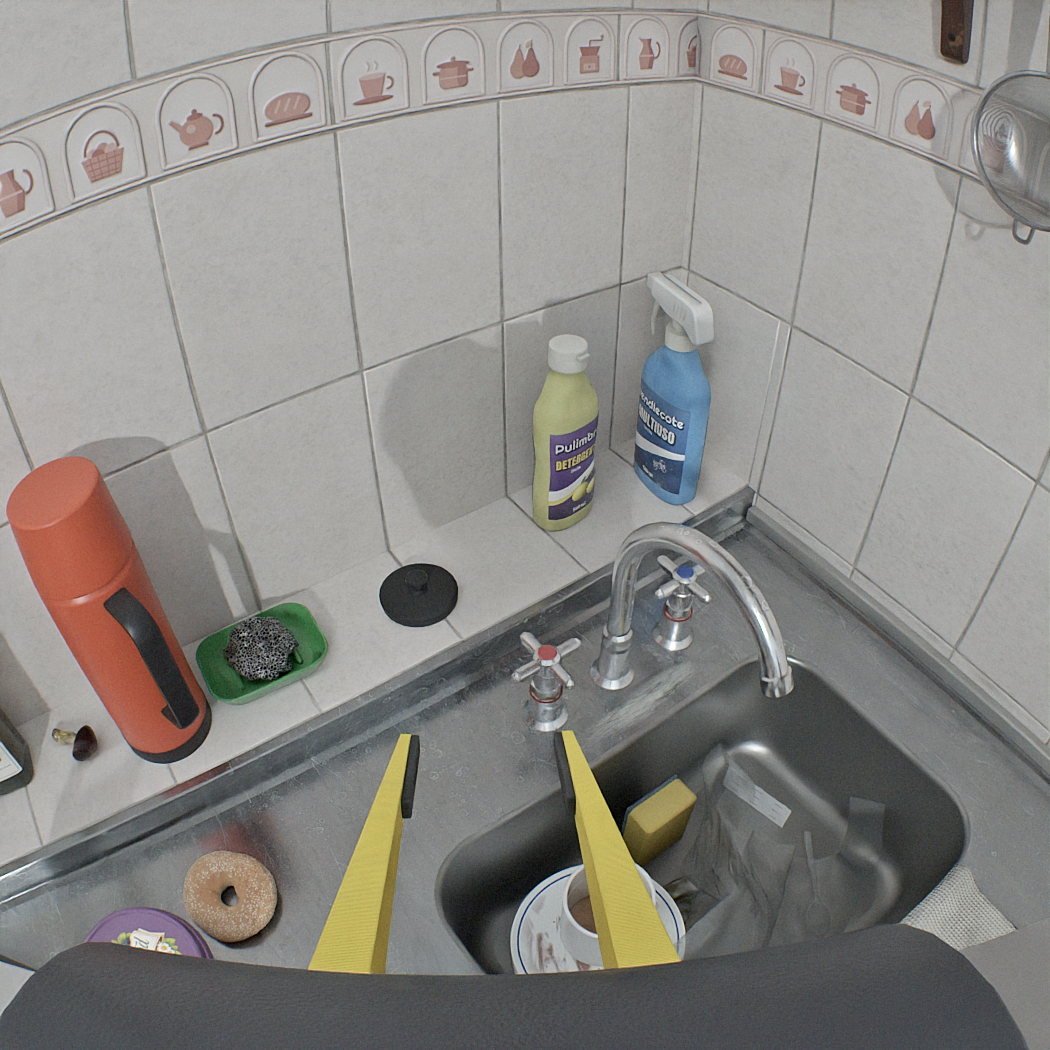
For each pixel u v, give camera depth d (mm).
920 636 772
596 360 878
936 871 637
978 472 638
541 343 815
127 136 457
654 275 801
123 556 525
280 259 593
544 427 782
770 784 836
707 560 564
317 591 807
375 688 717
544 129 663
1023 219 435
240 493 696
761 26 616
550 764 702
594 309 832
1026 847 588
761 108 672
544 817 697
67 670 671
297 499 740
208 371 610
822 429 793
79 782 622
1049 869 564
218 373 617
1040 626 625
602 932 122
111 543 510
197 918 552
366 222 620
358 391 715
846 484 793
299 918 583
